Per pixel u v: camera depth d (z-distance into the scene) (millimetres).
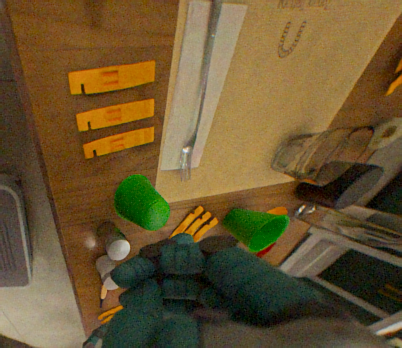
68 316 1705
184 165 313
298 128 324
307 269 1725
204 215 393
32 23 185
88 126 252
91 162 283
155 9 197
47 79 213
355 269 1714
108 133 263
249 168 355
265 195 411
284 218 344
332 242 1570
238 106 278
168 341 83
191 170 330
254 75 257
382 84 307
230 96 267
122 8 192
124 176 309
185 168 323
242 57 241
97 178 301
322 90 291
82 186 304
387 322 1251
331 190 361
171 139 285
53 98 225
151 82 237
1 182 662
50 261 1222
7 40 188
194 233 439
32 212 973
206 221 422
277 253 588
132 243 414
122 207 314
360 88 303
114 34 202
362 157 403
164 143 288
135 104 244
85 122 239
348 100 312
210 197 380
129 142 274
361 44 262
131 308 125
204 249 140
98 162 285
